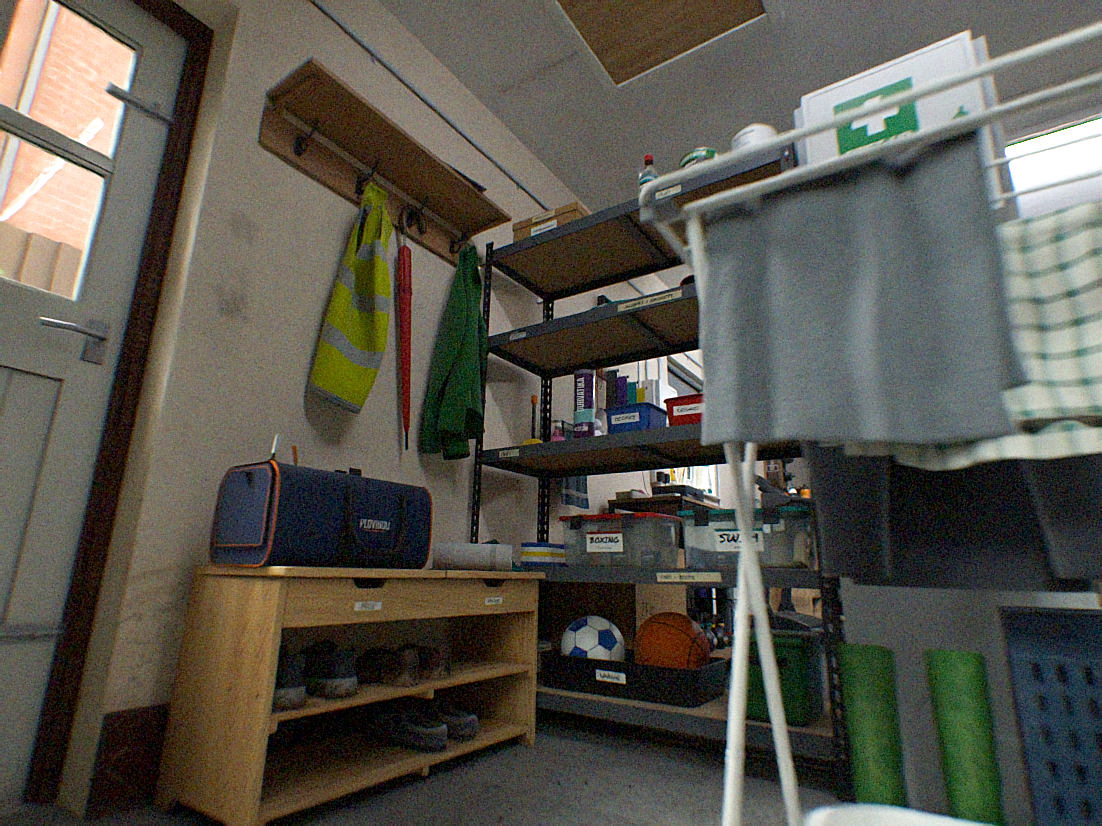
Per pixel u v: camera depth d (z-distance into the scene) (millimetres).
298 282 1729
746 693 1550
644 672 1736
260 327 1612
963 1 2109
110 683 1235
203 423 1456
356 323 1769
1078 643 876
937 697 971
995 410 507
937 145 577
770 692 754
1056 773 963
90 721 1236
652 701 1711
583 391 2055
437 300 2215
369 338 1753
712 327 670
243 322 1574
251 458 1546
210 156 1556
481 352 2138
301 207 1769
